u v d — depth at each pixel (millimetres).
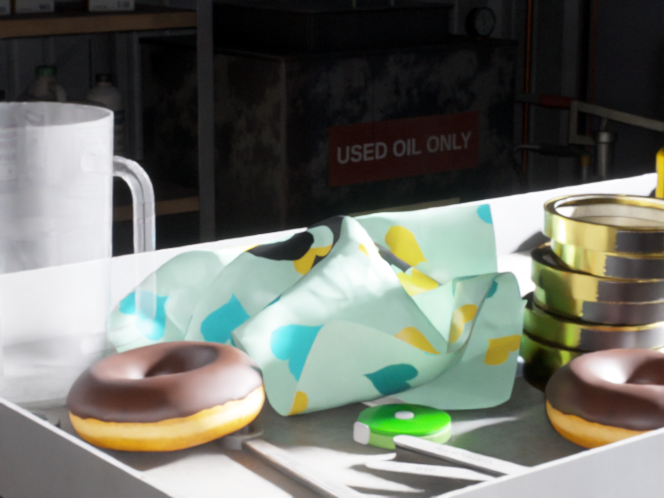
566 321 898
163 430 783
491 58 3294
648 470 709
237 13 3282
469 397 884
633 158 3980
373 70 3102
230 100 3117
